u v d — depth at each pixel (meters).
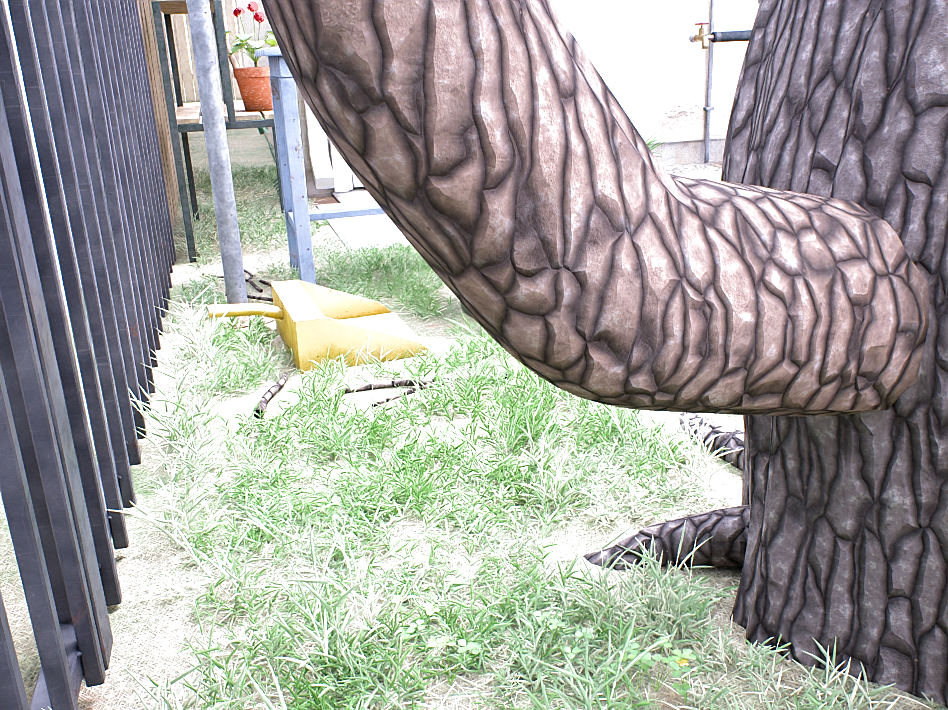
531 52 0.511
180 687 0.907
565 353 0.595
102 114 1.423
